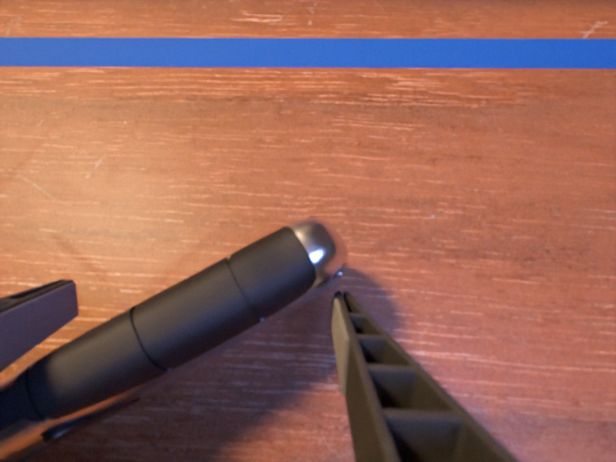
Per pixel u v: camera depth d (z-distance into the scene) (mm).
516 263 139
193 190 151
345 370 79
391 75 170
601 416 121
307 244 96
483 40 177
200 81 170
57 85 170
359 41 178
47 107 166
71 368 84
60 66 174
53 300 98
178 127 162
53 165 156
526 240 142
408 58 174
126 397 93
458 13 183
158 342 87
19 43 179
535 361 127
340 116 163
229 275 94
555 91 166
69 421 86
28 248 143
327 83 169
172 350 88
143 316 89
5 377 127
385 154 156
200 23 183
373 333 85
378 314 133
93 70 173
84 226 146
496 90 167
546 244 141
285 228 101
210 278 94
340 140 159
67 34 181
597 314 132
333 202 148
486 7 185
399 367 66
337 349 91
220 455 118
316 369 127
